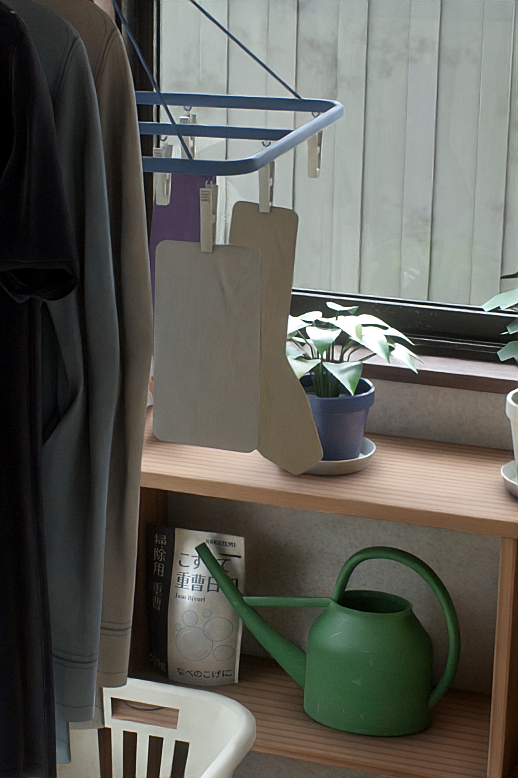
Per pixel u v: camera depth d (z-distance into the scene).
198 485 2.431
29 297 1.513
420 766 2.460
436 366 2.579
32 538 1.579
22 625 1.616
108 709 2.398
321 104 2.087
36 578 1.588
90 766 2.417
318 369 2.456
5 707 1.624
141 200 1.608
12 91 1.459
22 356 1.543
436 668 2.690
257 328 1.820
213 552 2.641
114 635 1.738
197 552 2.611
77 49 1.523
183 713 2.364
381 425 2.620
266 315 1.994
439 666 2.688
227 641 2.659
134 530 1.714
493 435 2.569
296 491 2.390
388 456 2.526
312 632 2.563
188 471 2.455
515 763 2.471
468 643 2.663
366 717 2.530
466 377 2.547
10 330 1.545
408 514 2.343
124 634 1.743
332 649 2.528
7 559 1.594
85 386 1.612
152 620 2.696
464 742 2.526
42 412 1.638
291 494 2.390
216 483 2.421
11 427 1.568
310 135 1.953
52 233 1.497
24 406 1.551
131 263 1.623
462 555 2.631
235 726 2.314
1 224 1.492
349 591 2.583
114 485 1.714
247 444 1.854
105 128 1.601
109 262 1.552
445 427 2.589
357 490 2.397
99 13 1.589
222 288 1.818
